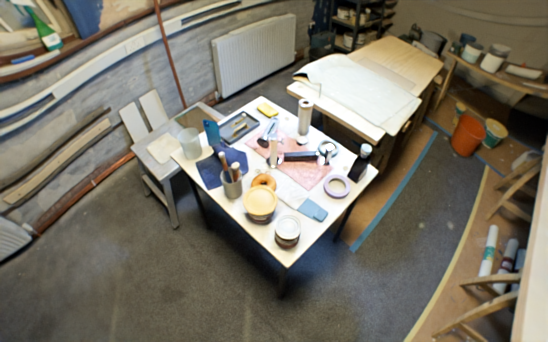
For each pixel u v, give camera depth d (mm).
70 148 1646
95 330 1331
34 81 1181
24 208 1522
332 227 1825
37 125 1332
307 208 1059
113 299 1491
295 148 1247
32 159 1414
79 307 1415
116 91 1744
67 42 1297
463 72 3106
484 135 2012
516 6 2316
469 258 1585
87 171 1915
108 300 1482
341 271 1635
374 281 1578
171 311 1481
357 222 1841
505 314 1315
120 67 1646
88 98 1579
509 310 1320
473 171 2095
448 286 1482
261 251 1735
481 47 1786
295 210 1059
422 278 1551
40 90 1235
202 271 1652
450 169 2112
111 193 2019
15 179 1357
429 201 1920
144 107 2002
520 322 710
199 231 1824
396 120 1354
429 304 1427
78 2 1124
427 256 1645
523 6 2291
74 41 1294
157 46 1773
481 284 1250
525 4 2279
